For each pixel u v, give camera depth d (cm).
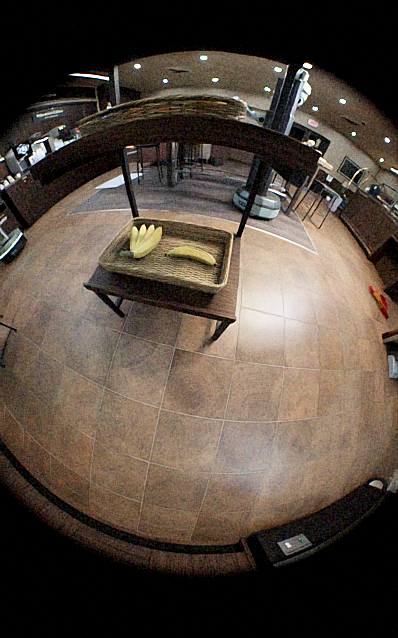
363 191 137.0
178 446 48.6
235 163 329.5
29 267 80.9
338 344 79.5
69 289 76.4
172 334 72.6
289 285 96.5
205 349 71.1
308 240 135.1
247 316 81.5
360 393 62.2
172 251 46.5
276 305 87.2
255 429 54.6
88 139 8.0
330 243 148.2
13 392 36.1
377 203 113.1
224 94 130.7
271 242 117.7
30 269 80.0
